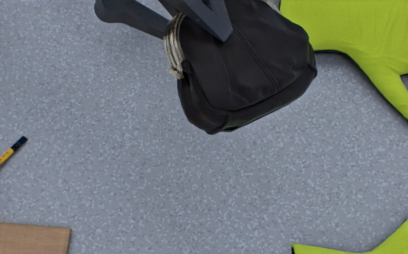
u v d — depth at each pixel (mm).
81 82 790
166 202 751
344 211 739
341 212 739
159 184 756
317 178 749
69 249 744
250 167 756
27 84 792
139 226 746
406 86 769
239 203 747
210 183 754
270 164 755
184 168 759
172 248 739
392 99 751
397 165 748
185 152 764
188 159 761
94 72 792
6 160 772
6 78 796
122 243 743
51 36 805
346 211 739
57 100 786
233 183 752
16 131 780
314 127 763
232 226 741
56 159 769
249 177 753
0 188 765
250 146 761
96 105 782
